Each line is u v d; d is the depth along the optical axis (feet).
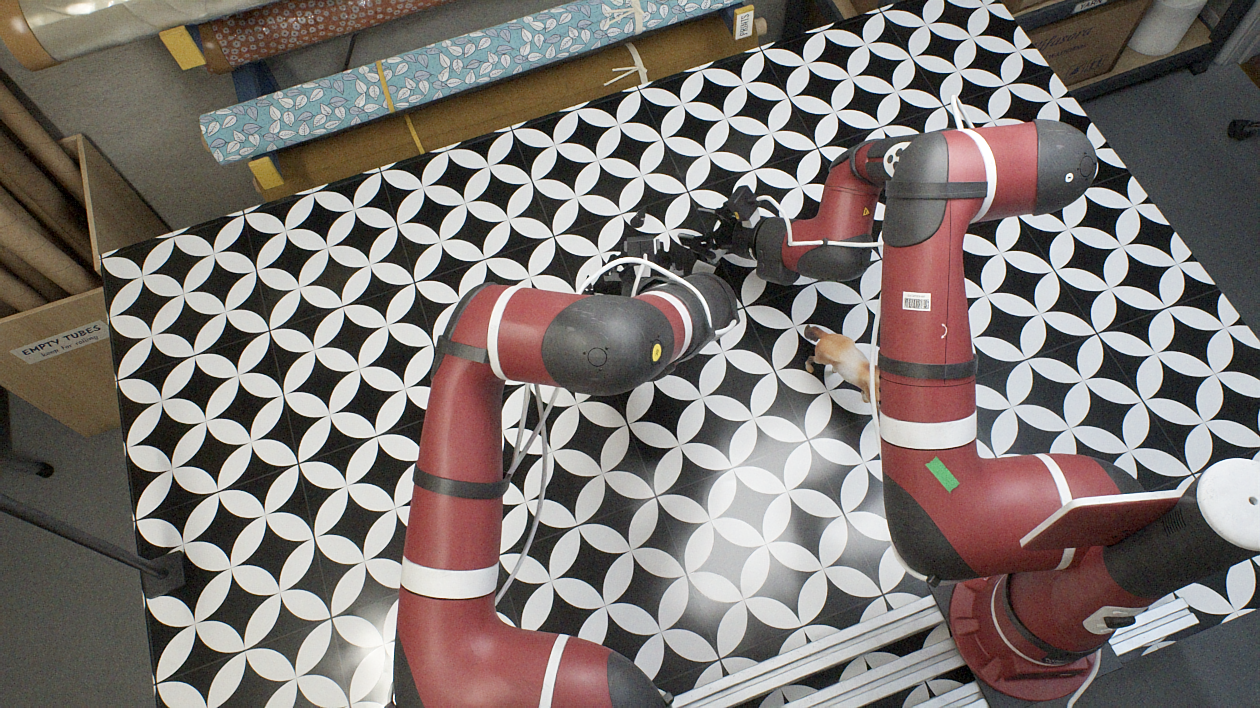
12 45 4.654
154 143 7.314
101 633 7.332
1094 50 8.394
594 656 3.346
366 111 5.896
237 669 4.694
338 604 4.812
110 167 7.242
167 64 6.757
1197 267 5.447
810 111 6.076
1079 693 4.256
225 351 5.490
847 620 4.664
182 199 7.913
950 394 3.365
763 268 4.993
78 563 7.587
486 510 3.346
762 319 5.425
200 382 5.408
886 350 3.455
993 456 5.002
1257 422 5.022
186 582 4.883
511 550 4.894
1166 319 5.310
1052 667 4.161
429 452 3.303
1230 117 9.005
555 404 5.248
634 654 4.638
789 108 6.094
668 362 3.356
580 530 4.924
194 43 4.971
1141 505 2.867
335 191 5.964
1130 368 5.189
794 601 4.716
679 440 5.120
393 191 5.944
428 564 3.297
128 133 7.148
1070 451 4.996
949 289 3.277
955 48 6.251
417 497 3.339
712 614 4.705
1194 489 2.753
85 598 7.459
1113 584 3.310
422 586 3.305
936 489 3.441
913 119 6.009
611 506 4.974
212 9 4.875
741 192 4.887
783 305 5.459
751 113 6.091
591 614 4.732
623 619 4.714
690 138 6.024
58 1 4.646
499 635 3.389
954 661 4.433
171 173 7.630
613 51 6.776
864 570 4.768
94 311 6.733
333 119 5.856
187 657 4.732
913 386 3.383
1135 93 9.184
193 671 4.700
